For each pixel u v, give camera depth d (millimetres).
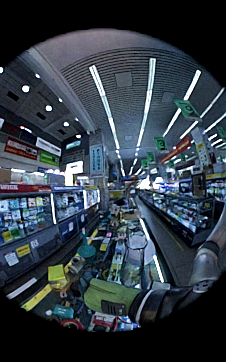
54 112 5220
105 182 4054
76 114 3108
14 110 2750
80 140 9249
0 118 1889
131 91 1757
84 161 8767
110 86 1621
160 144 4029
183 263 413
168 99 1635
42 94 2952
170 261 572
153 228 1705
